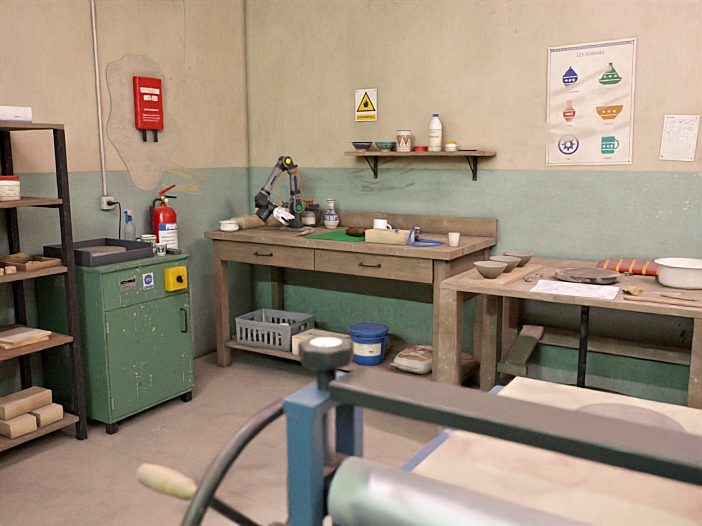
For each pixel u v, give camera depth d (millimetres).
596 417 634
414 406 678
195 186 4096
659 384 3278
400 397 689
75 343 2950
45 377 3291
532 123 3435
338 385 728
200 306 4227
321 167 4190
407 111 3811
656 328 3248
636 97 3153
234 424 3197
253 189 4514
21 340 2787
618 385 3386
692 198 3082
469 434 1061
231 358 4227
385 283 4052
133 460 2825
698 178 3057
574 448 593
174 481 735
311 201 4102
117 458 2844
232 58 4287
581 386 2900
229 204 4376
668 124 3092
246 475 2691
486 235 3634
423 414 674
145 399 3225
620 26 3146
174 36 3860
